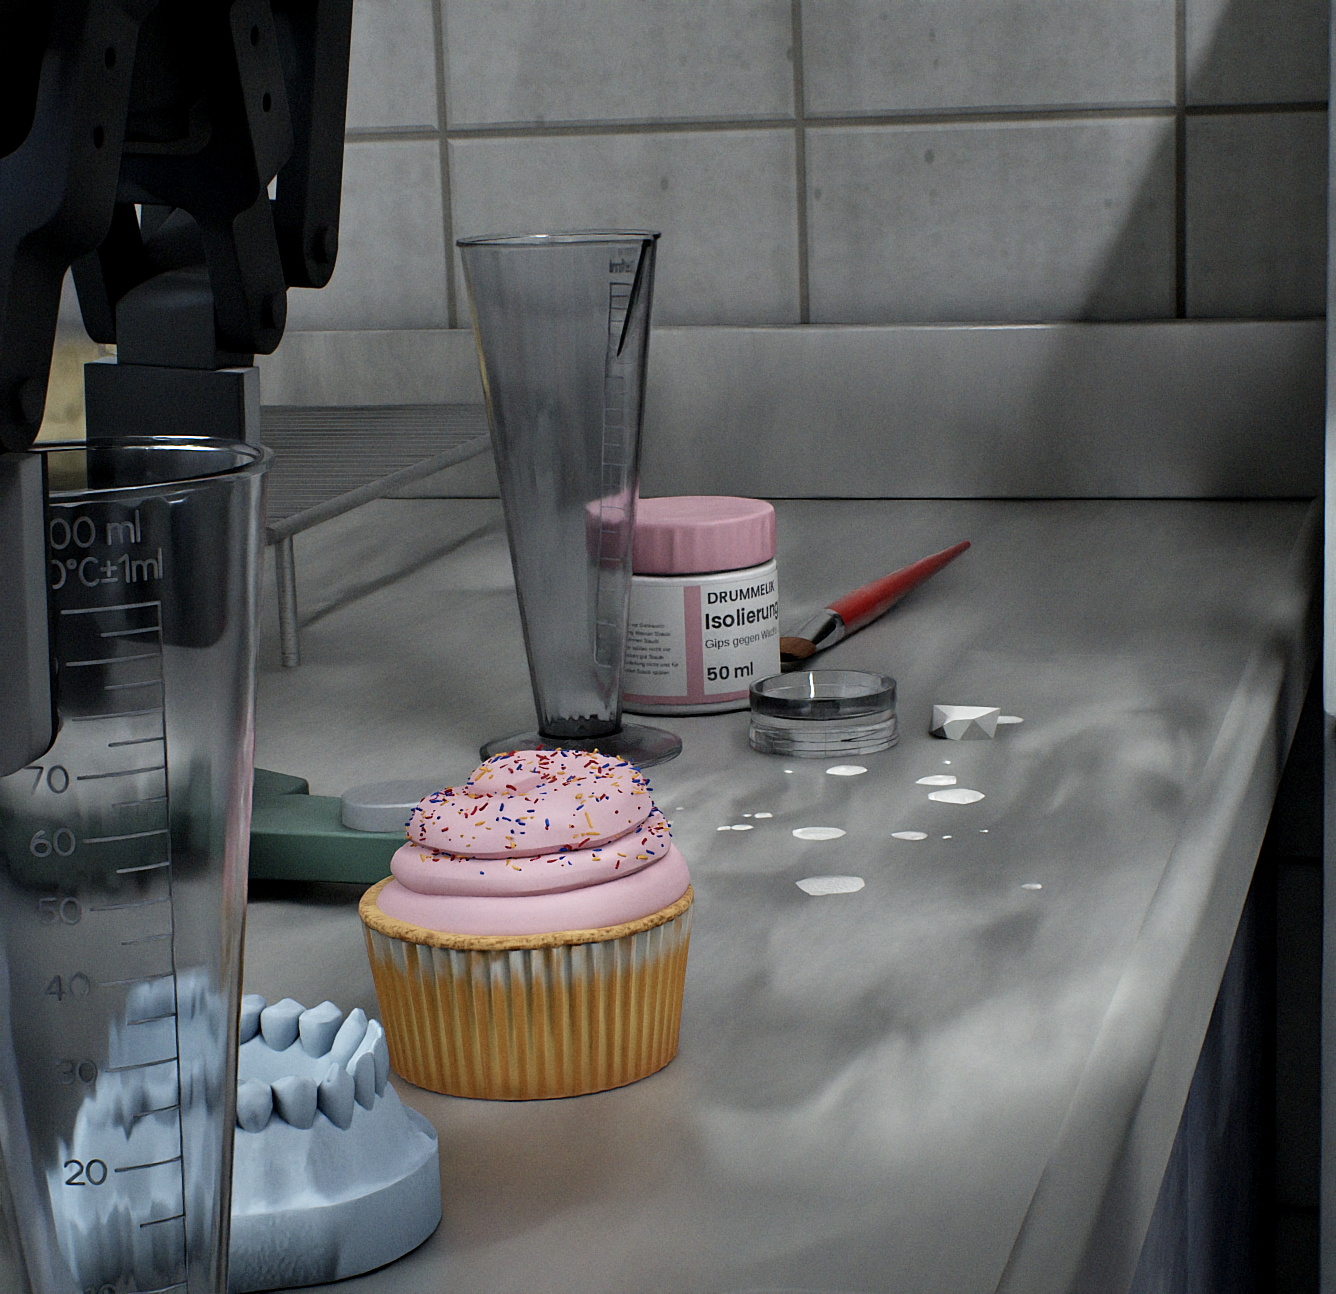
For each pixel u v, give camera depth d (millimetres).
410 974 552
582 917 545
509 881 545
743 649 858
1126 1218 551
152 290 402
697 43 1236
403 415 1203
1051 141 1207
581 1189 509
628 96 1248
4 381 336
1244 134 1186
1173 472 1205
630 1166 518
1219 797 740
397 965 554
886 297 1238
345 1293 470
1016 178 1214
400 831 674
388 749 834
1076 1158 508
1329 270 854
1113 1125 528
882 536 1150
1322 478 1190
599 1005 550
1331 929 894
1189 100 1189
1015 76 1205
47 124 336
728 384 1246
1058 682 884
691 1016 596
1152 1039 575
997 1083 552
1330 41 841
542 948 543
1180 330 1192
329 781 800
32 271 340
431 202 1281
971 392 1220
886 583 992
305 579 1108
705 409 1251
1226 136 1188
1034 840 714
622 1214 497
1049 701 859
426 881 553
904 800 756
